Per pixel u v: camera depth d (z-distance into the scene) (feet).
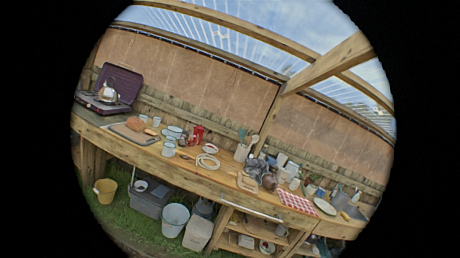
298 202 3.623
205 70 4.945
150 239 3.844
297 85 3.179
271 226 4.218
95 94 4.333
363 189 5.215
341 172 5.264
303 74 3.042
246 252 3.915
